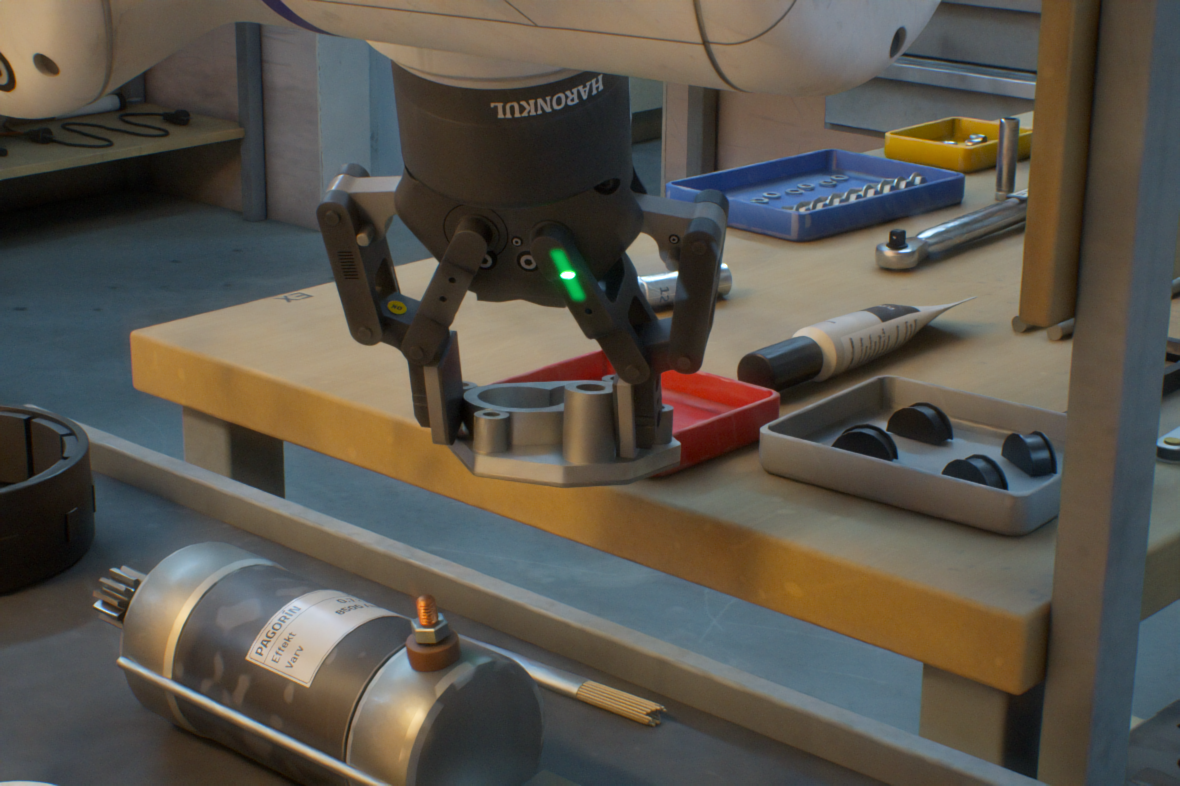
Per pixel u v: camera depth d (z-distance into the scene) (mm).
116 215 5230
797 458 852
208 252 4894
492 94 654
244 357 1011
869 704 2729
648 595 3053
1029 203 696
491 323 1069
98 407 3830
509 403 812
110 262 4800
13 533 840
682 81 439
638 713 743
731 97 4177
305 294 1116
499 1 429
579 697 759
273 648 675
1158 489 853
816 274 1166
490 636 812
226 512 921
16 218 5190
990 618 743
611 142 684
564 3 421
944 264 1189
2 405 933
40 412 925
